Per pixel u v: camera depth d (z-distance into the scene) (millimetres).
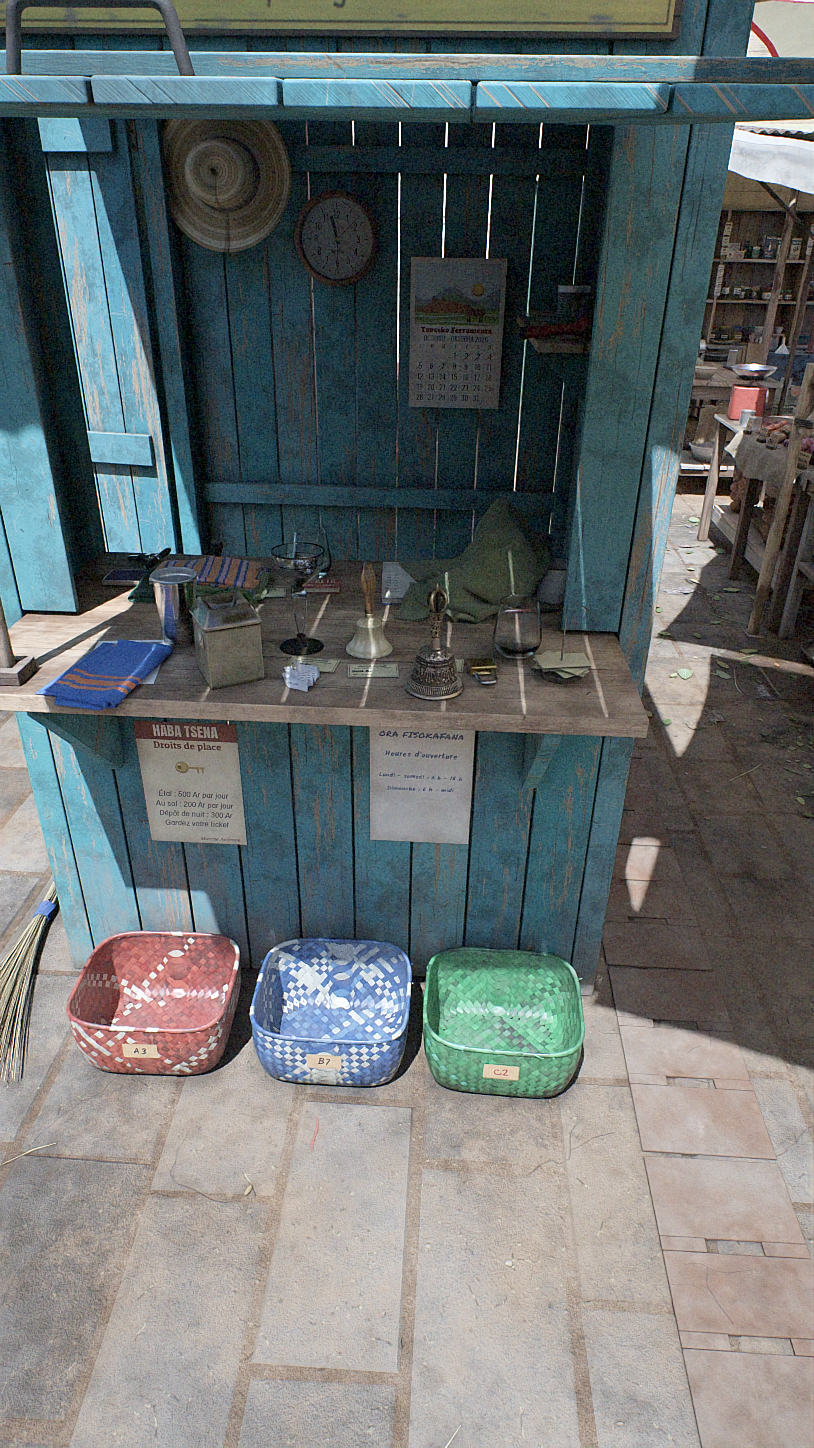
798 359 6439
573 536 1513
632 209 1273
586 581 1551
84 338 2525
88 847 1911
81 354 2550
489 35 1172
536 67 595
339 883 1920
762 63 587
